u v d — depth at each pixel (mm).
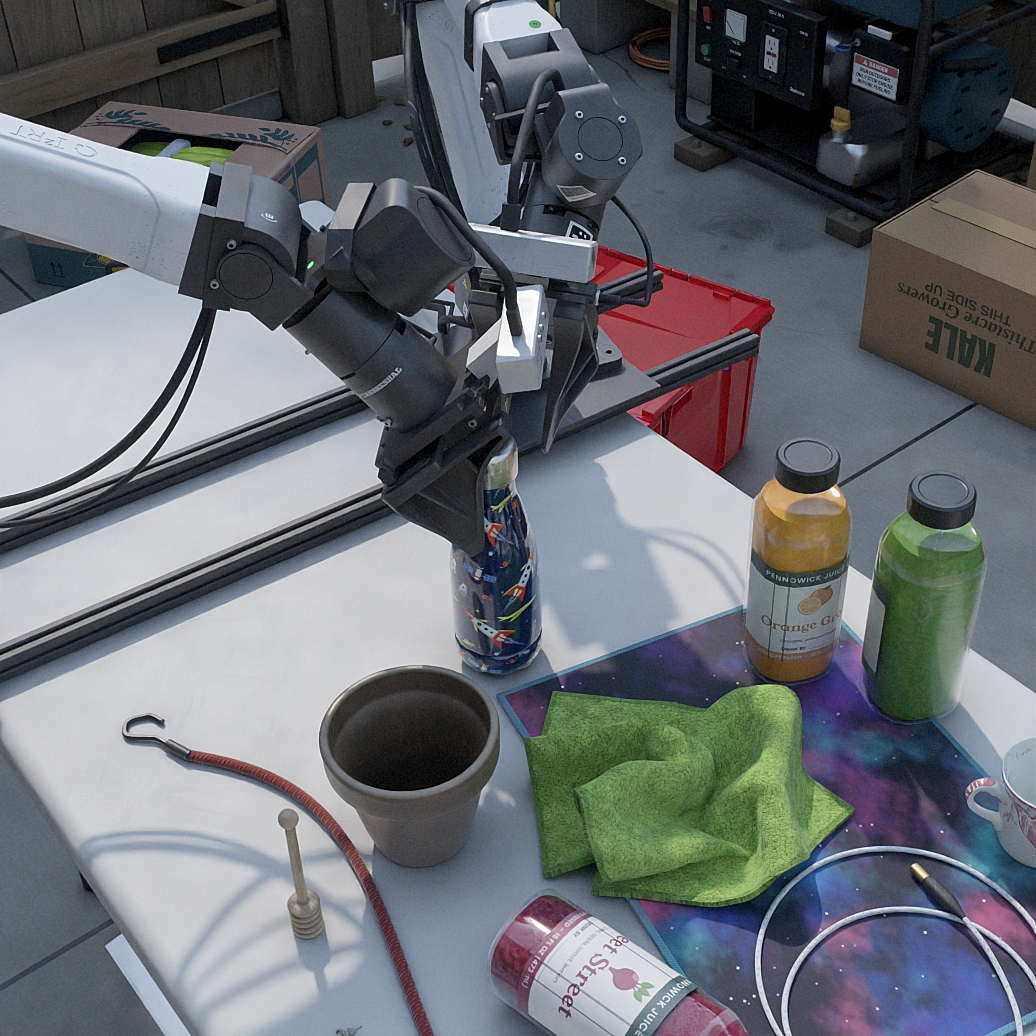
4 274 3102
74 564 1258
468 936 967
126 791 1069
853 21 3184
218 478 1339
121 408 1426
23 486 1341
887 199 3073
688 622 1178
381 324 971
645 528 1265
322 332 961
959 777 1045
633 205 3225
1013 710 1096
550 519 1279
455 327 1462
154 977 978
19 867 1951
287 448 1369
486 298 1052
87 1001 1797
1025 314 2479
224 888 1002
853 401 2657
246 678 1149
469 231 947
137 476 1311
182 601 1212
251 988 943
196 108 3424
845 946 946
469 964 951
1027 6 2938
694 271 3010
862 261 3016
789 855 956
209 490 1326
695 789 1004
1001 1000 913
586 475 1323
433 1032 915
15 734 1116
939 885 965
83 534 1287
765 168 3239
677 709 1096
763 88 3151
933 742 1070
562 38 1124
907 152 2914
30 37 3108
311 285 937
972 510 987
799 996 920
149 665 1164
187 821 1046
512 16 1135
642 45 3861
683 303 2423
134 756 1094
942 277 2570
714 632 1162
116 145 3033
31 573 1251
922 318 2643
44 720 1124
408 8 1259
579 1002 859
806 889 979
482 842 1023
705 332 2356
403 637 1177
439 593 1214
